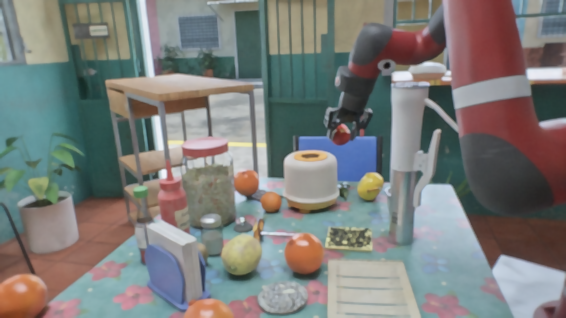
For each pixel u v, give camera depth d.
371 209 1.076
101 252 2.448
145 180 3.280
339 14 2.614
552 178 0.580
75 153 3.193
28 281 0.674
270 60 2.816
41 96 2.862
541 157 0.576
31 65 2.775
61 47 3.020
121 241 2.577
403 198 0.852
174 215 0.885
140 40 3.022
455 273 0.773
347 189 1.153
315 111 2.689
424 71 2.253
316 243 0.772
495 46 0.581
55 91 2.980
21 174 2.255
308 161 1.050
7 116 2.615
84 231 2.737
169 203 0.876
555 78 2.078
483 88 0.590
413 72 2.264
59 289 2.087
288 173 1.067
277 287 0.725
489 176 0.599
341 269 0.798
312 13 2.655
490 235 2.464
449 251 0.852
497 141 0.585
